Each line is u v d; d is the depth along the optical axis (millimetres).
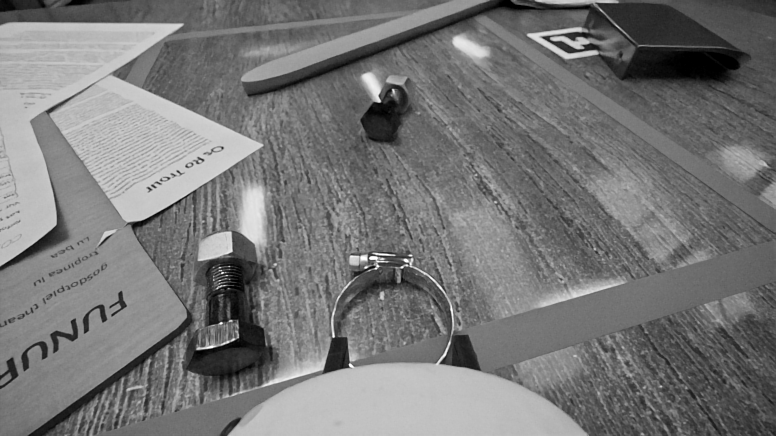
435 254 152
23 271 144
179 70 292
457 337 87
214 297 119
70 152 202
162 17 395
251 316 133
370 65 294
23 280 140
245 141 215
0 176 187
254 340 110
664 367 117
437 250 154
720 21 358
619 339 124
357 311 133
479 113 236
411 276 137
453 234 160
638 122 224
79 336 124
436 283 127
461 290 139
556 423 51
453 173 191
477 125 225
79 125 230
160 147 212
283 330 128
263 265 149
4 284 139
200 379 117
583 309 132
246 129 226
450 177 189
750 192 177
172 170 196
